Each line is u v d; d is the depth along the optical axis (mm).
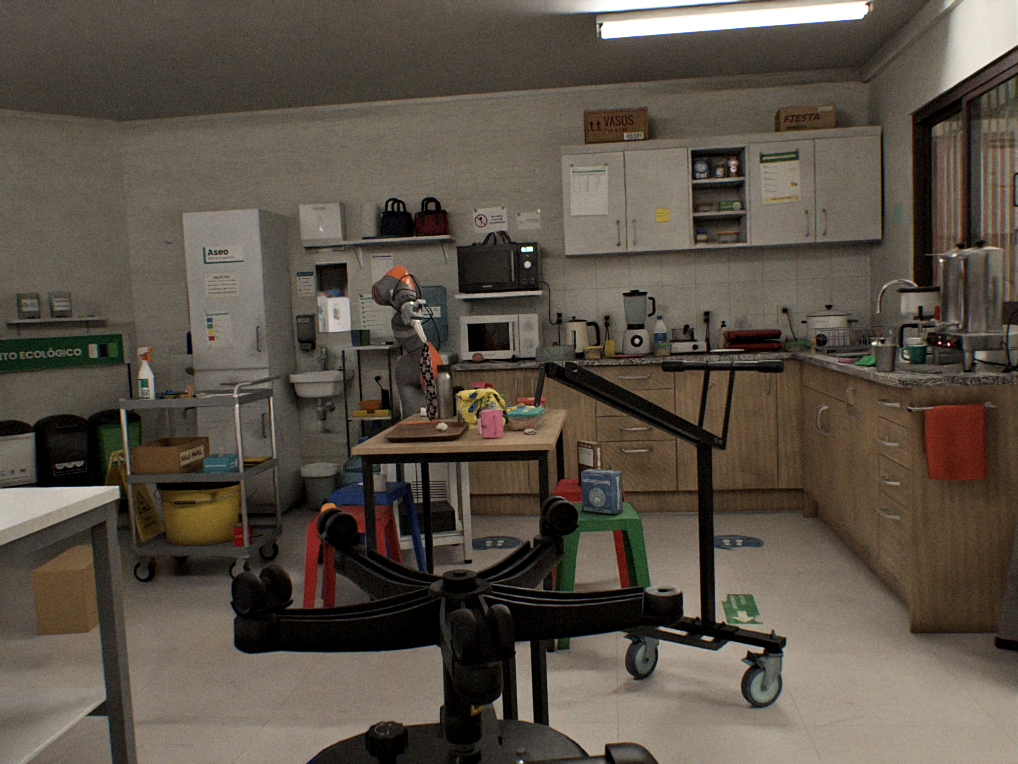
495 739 1210
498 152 5401
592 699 2663
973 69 3633
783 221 4934
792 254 5243
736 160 5017
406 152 5468
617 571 3940
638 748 1206
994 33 3423
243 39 4131
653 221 5018
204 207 5655
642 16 3978
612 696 2677
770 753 2296
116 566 2274
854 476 3732
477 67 4790
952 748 2275
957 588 3030
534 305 5453
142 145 5666
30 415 5401
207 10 3724
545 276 5429
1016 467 2970
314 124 5520
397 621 1076
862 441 3594
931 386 2979
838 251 5210
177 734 2549
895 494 3187
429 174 5464
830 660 2868
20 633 3459
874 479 3442
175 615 3601
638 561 3069
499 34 4234
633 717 2534
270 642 1017
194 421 5785
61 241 5476
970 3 3636
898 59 4557
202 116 5587
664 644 3069
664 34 4345
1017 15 3226
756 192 4937
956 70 3809
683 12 3956
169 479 3994
